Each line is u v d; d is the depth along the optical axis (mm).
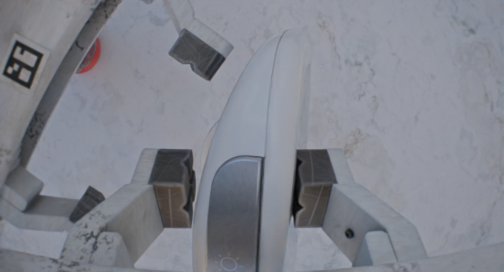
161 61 368
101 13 115
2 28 81
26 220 102
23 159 117
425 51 384
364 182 393
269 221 79
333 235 90
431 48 384
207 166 83
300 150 95
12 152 92
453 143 397
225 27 368
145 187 81
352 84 382
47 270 50
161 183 83
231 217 79
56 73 115
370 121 387
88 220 70
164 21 364
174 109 373
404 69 384
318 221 93
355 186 83
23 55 85
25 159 117
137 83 368
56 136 367
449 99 391
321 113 383
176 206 88
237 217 79
